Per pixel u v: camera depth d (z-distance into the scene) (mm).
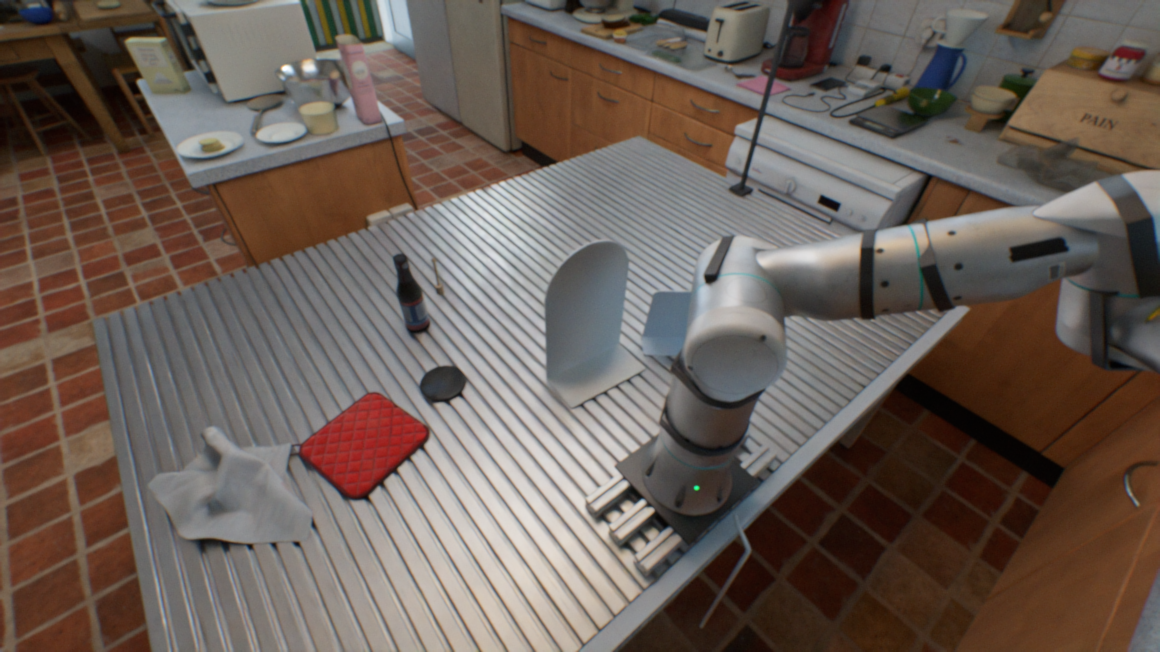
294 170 1556
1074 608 911
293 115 1678
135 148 3469
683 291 1025
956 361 1766
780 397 1080
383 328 1206
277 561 824
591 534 858
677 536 827
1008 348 1621
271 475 888
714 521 841
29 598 1433
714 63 2174
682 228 1561
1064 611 934
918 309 595
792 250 638
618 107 2523
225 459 869
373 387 1077
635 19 2587
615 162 1861
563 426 1030
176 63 1756
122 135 3611
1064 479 1551
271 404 1039
